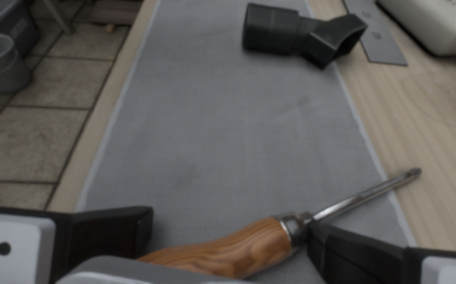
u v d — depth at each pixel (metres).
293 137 0.174
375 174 0.161
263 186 0.148
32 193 1.006
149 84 0.195
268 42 0.211
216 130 0.171
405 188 0.158
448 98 0.219
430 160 0.173
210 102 0.188
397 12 0.291
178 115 0.177
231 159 0.158
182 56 0.220
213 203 0.139
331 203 0.145
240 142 0.167
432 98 0.217
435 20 0.247
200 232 0.128
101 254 0.091
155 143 0.161
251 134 0.172
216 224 0.132
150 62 0.211
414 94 0.218
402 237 0.137
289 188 0.149
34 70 1.457
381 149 0.176
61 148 1.146
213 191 0.143
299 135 0.175
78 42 1.658
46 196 1.004
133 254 0.101
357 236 0.100
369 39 0.265
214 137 0.168
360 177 0.158
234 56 0.227
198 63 0.216
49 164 1.092
